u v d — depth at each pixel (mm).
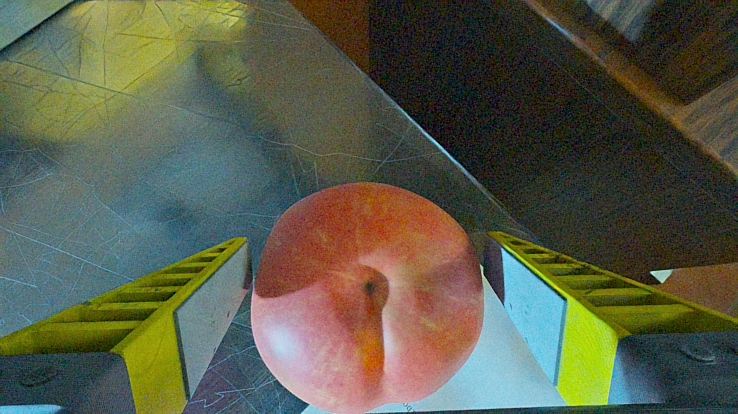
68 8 219
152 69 212
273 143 204
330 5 417
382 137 206
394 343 114
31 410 54
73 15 218
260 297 124
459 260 125
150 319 77
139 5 221
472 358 182
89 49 214
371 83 213
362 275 119
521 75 353
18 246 190
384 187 137
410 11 412
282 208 197
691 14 217
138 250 191
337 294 115
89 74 211
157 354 77
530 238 196
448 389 179
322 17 422
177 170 200
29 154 200
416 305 115
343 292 116
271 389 178
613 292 87
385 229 121
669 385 58
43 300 185
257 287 129
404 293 116
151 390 74
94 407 59
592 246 466
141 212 195
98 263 189
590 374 78
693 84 243
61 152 201
